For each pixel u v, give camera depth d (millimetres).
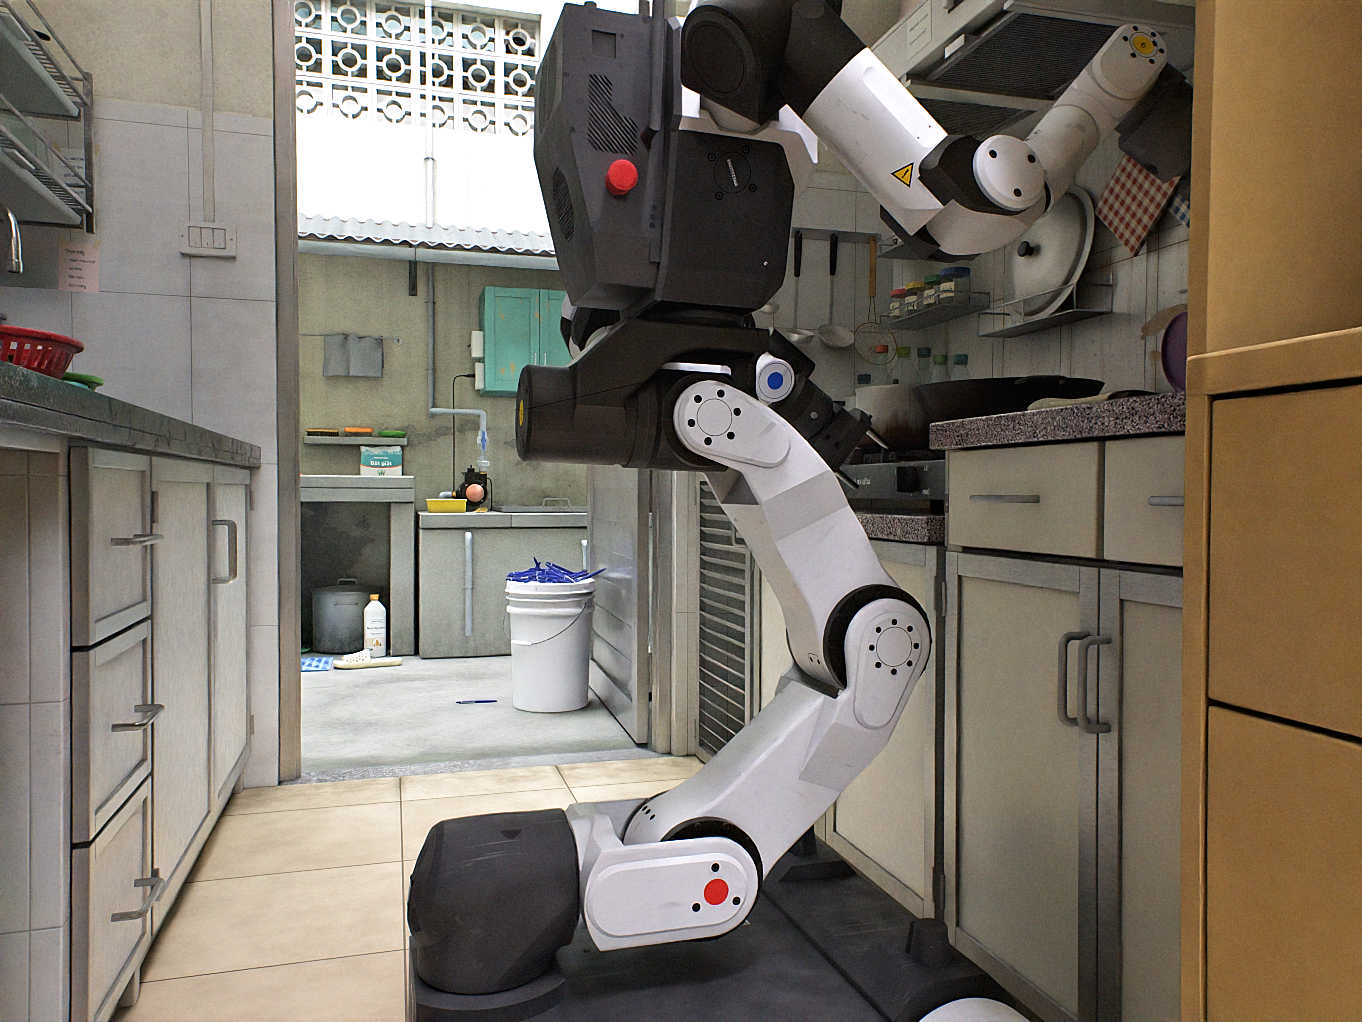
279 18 2527
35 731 1125
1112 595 1171
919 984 1084
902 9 2929
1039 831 1315
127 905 1359
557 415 1126
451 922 1096
